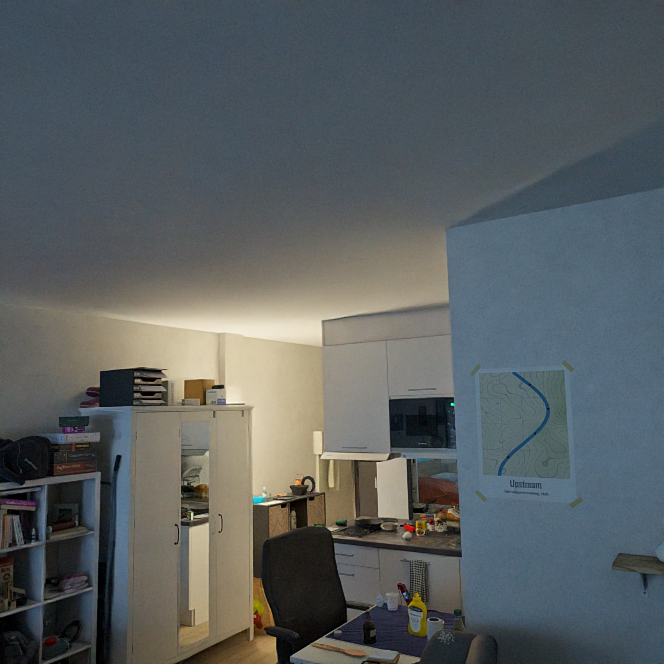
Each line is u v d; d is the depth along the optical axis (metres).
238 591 4.811
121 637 3.935
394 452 4.584
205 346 5.540
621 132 1.674
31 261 2.908
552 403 2.245
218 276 3.328
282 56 1.275
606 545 2.104
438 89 1.423
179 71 1.322
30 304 4.021
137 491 4.071
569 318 2.243
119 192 2.033
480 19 1.169
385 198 2.154
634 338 2.119
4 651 3.439
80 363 4.426
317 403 7.015
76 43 1.213
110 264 3.004
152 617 4.082
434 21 1.172
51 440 3.881
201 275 3.293
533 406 2.280
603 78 1.393
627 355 2.126
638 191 2.146
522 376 2.313
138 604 3.996
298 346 6.794
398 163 1.849
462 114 1.548
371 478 7.377
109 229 2.436
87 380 4.463
